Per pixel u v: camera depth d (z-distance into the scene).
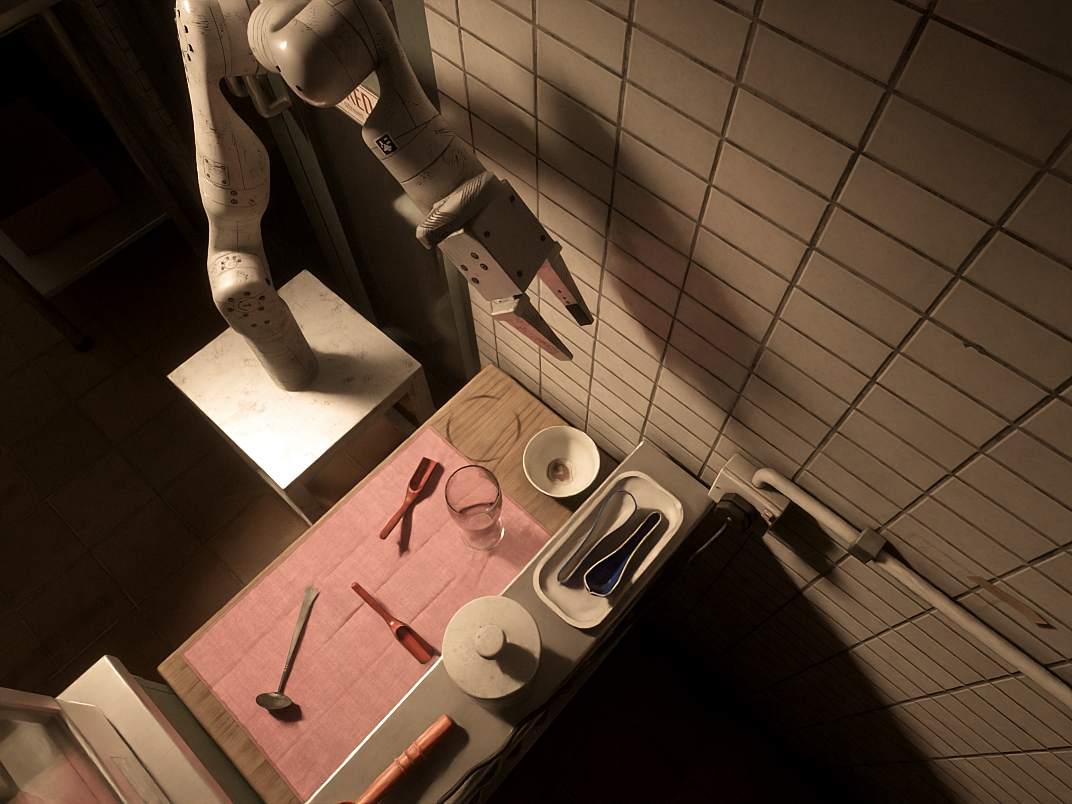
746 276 0.682
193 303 2.230
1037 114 0.421
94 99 1.762
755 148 0.574
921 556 0.795
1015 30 0.401
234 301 1.172
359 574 1.102
